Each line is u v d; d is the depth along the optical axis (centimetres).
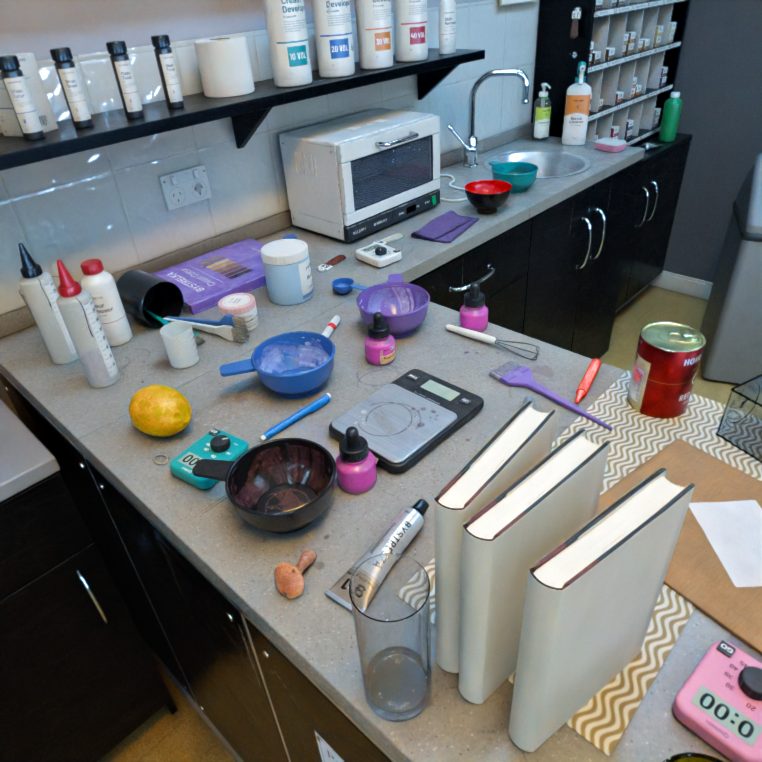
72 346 105.3
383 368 98.4
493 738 50.4
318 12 126.9
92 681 118.4
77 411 93.6
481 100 198.2
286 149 143.1
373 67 140.6
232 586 64.7
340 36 129.0
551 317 193.2
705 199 277.2
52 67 106.7
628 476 73.7
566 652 42.6
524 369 94.1
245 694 87.3
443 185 178.6
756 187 204.5
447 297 145.6
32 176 110.6
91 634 114.1
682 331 81.5
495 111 205.9
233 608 68.3
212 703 115.5
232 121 135.7
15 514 94.6
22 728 110.0
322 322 112.7
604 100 229.7
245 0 128.5
